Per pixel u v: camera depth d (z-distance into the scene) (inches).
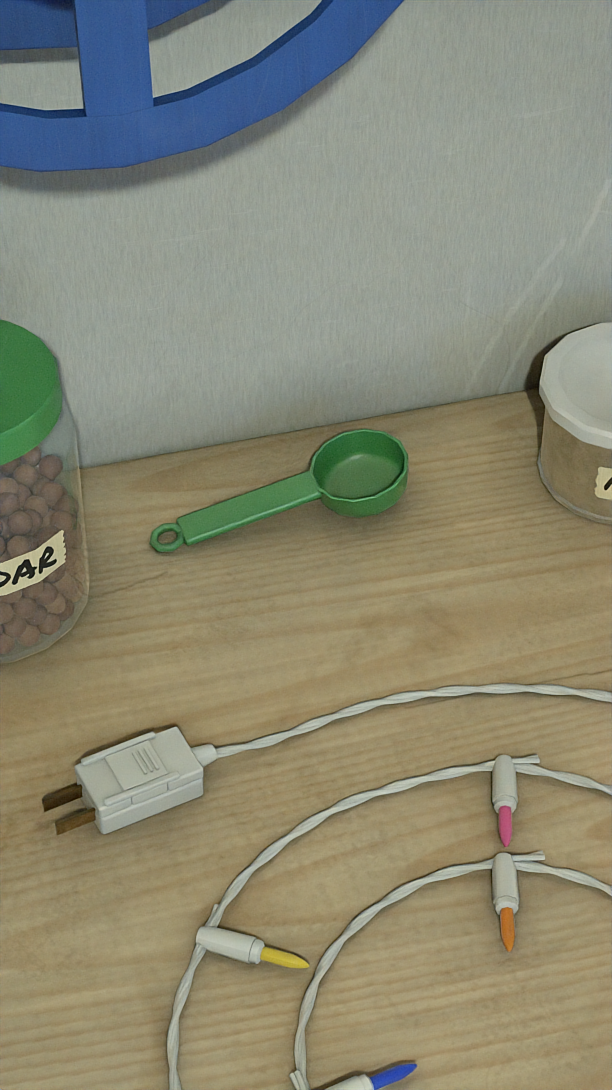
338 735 36.19
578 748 35.97
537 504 39.85
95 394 39.65
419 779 35.33
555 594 38.33
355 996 32.76
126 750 35.04
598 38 37.12
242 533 39.39
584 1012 32.55
